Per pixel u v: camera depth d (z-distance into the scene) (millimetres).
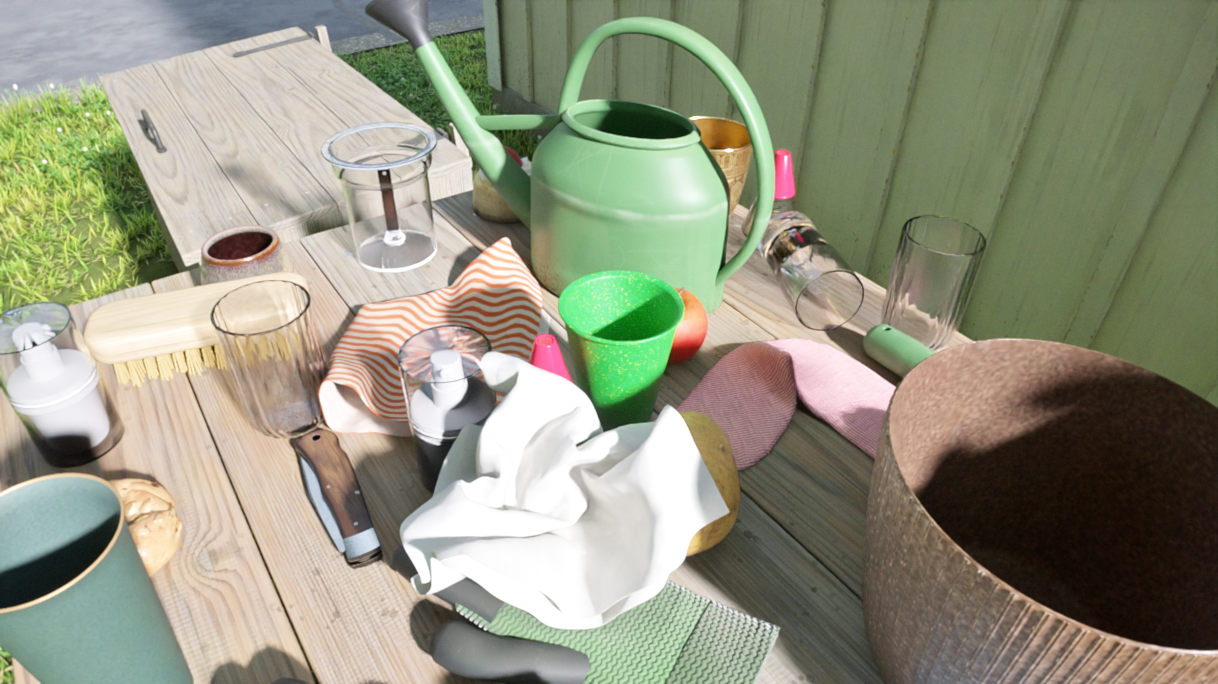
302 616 445
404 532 410
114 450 545
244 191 1313
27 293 1976
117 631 330
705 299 675
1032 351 417
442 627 418
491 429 444
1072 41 1241
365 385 562
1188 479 390
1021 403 436
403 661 424
